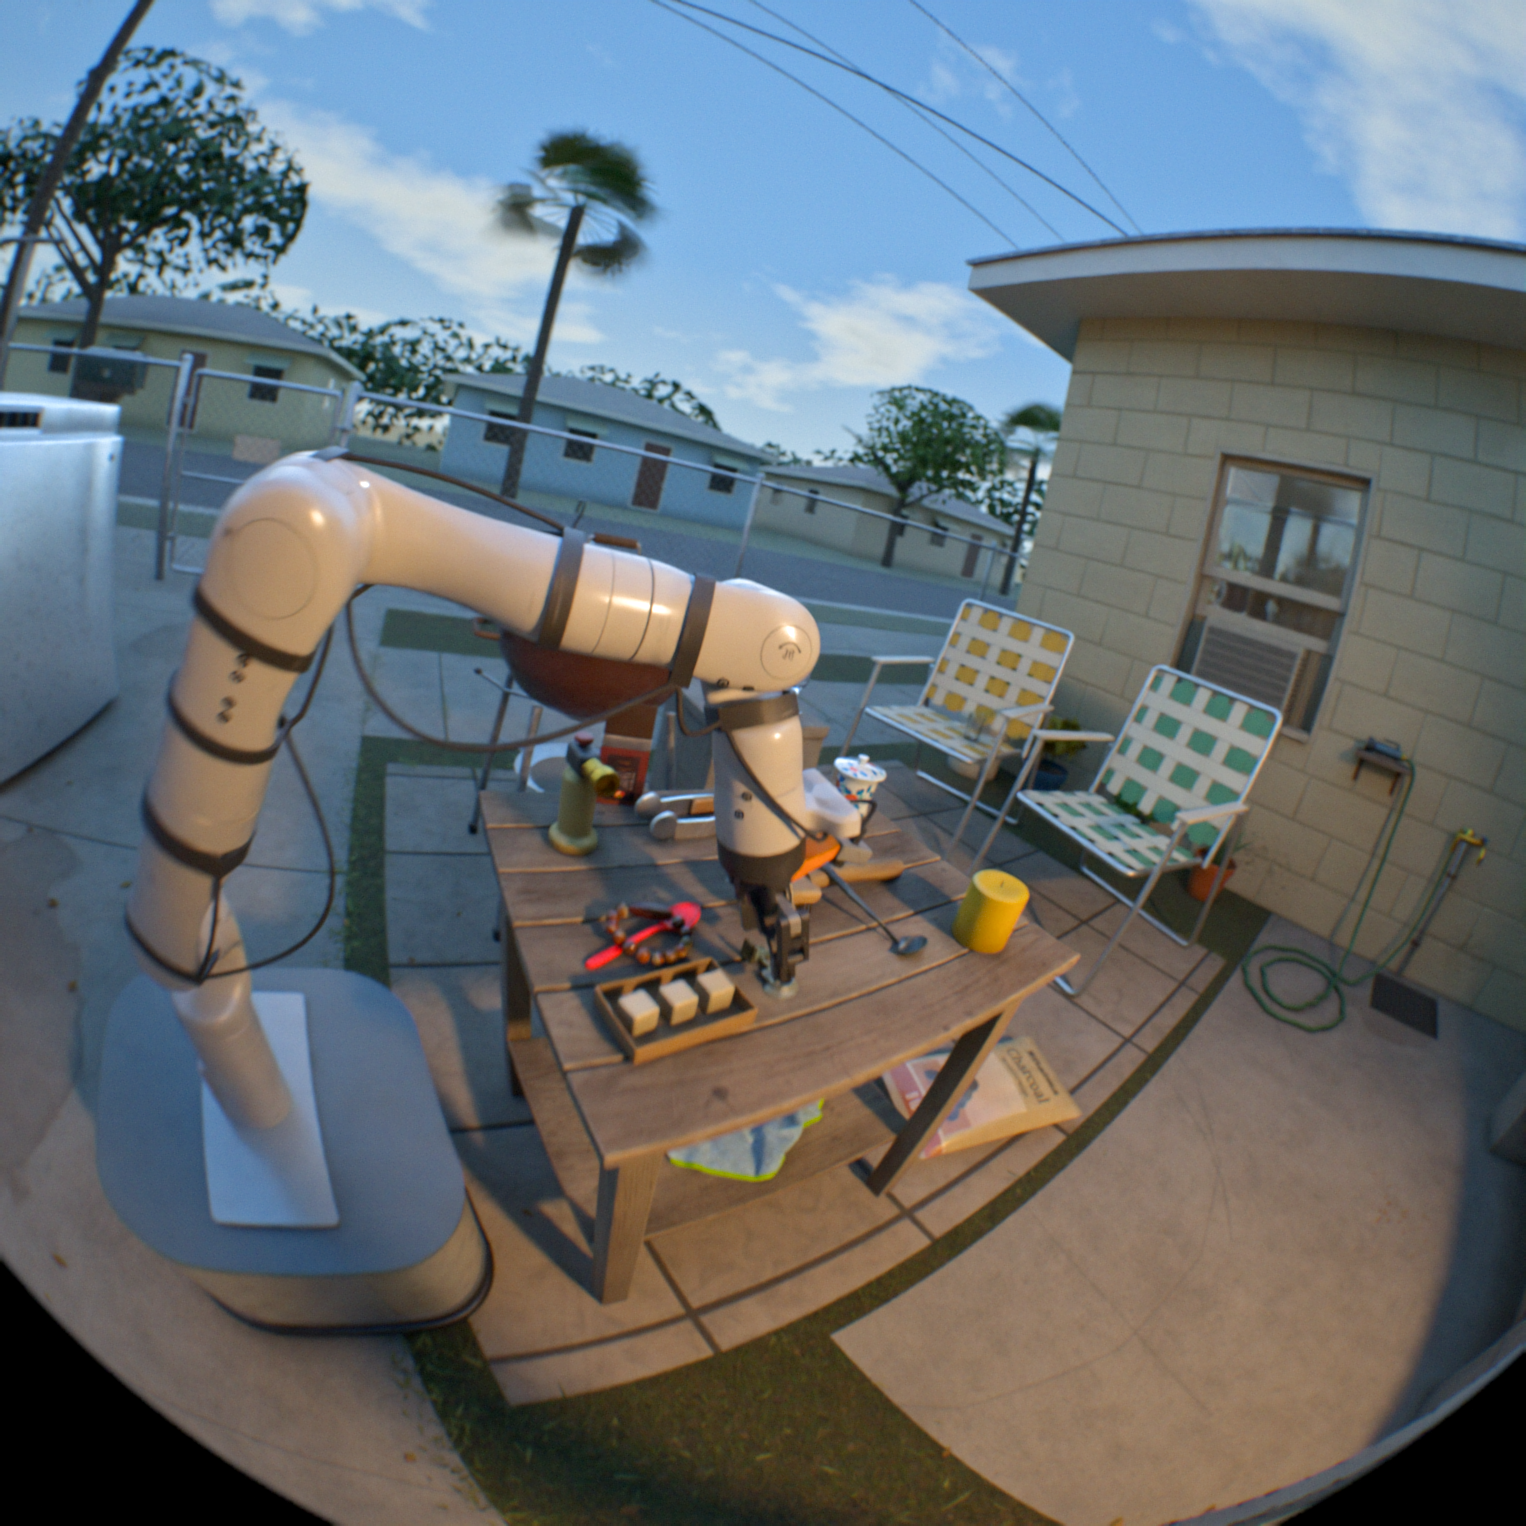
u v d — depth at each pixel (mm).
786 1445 205
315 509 235
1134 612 2642
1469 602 1366
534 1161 616
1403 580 1614
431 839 1360
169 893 236
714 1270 504
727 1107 350
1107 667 2724
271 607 233
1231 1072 979
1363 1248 316
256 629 232
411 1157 374
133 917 230
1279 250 1689
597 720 367
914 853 834
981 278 3020
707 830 753
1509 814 1087
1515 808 1070
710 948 540
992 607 2539
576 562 345
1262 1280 363
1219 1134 781
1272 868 1886
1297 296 1820
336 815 1267
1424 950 1229
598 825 710
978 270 3042
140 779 930
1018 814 2549
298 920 877
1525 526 1161
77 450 782
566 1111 616
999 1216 647
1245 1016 1200
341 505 256
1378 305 1537
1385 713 1620
